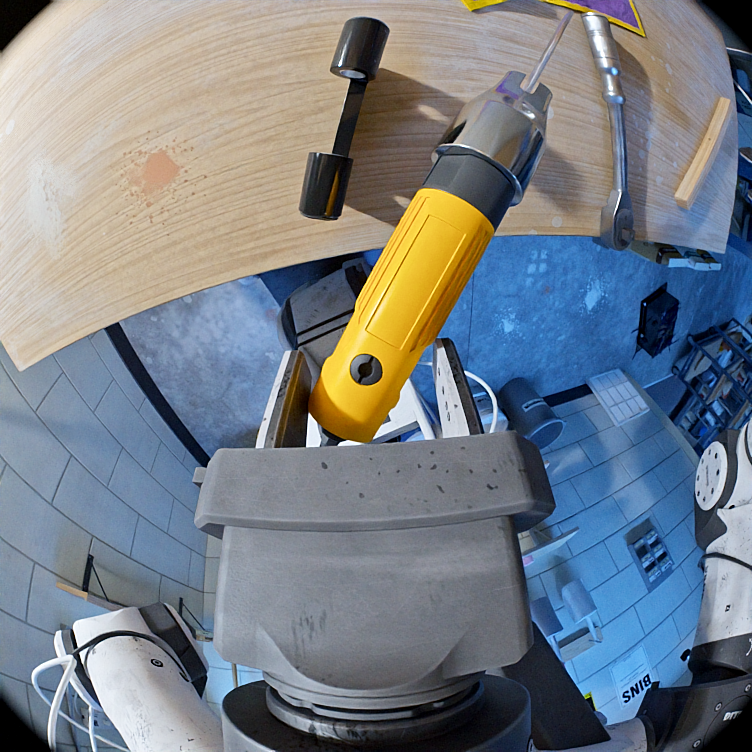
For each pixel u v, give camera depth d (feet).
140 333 3.360
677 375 6.652
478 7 0.293
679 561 2.534
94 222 0.474
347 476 0.249
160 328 3.405
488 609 0.169
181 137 0.433
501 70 0.431
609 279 4.214
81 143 0.321
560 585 3.090
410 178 0.616
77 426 2.172
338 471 0.253
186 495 4.102
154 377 3.853
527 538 3.795
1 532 0.745
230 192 0.555
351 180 0.599
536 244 3.644
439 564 0.199
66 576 1.295
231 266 0.671
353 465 0.255
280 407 0.359
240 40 0.309
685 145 0.494
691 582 2.132
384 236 0.703
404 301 0.373
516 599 0.170
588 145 0.564
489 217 0.347
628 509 3.634
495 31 0.348
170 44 0.251
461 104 0.499
